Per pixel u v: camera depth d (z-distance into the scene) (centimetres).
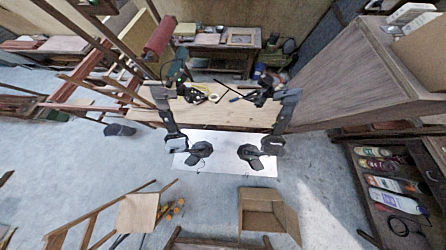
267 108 88.5
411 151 88.7
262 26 149.7
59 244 59.5
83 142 163.3
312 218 122.1
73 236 119.8
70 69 228.7
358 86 39.7
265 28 152.0
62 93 118.4
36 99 169.2
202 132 86.0
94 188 138.3
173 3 131.0
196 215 125.2
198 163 76.7
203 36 141.3
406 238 98.7
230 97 93.6
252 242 115.0
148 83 98.4
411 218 104.3
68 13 150.0
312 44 148.1
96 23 55.9
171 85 97.7
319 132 162.5
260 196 110.7
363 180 117.9
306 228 118.7
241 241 115.5
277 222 108.6
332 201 128.0
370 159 119.7
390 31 37.4
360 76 39.5
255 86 94.4
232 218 123.4
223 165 75.8
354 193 130.8
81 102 192.5
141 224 90.0
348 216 122.2
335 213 123.5
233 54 200.3
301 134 161.8
